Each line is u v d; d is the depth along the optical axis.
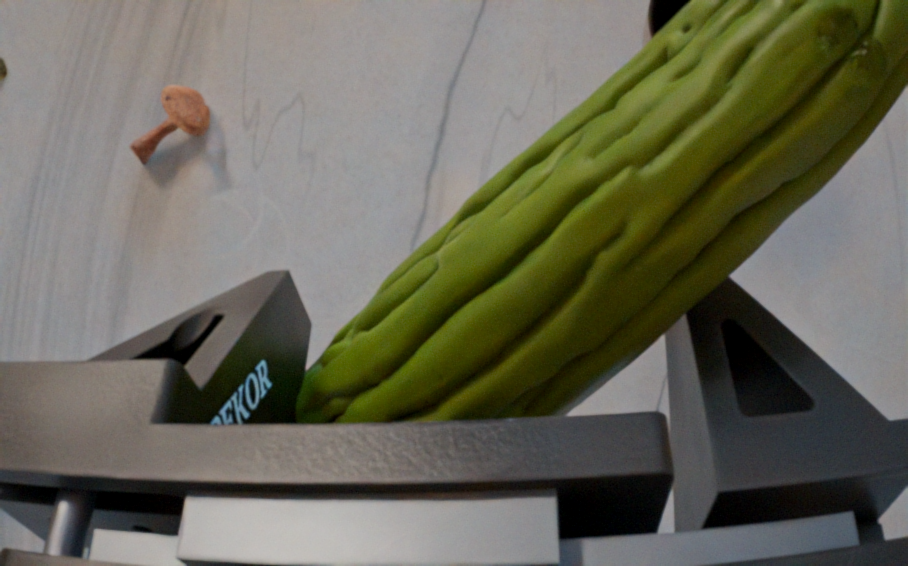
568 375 0.111
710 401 0.104
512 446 0.076
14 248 0.472
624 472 0.072
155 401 0.084
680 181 0.093
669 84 0.095
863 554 0.063
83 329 0.471
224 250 0.464
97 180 0.468
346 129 0.459
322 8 0.458
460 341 0.109
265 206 0.462
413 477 0.075
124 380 0.087
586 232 0.098
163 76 0.464
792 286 0.447
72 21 0.467
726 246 0.100
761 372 0.112
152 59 0.464
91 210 0.469
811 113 0.088
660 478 0.073
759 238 0.100
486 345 0.107
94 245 0.469
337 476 0.076
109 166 0.467
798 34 0.085
